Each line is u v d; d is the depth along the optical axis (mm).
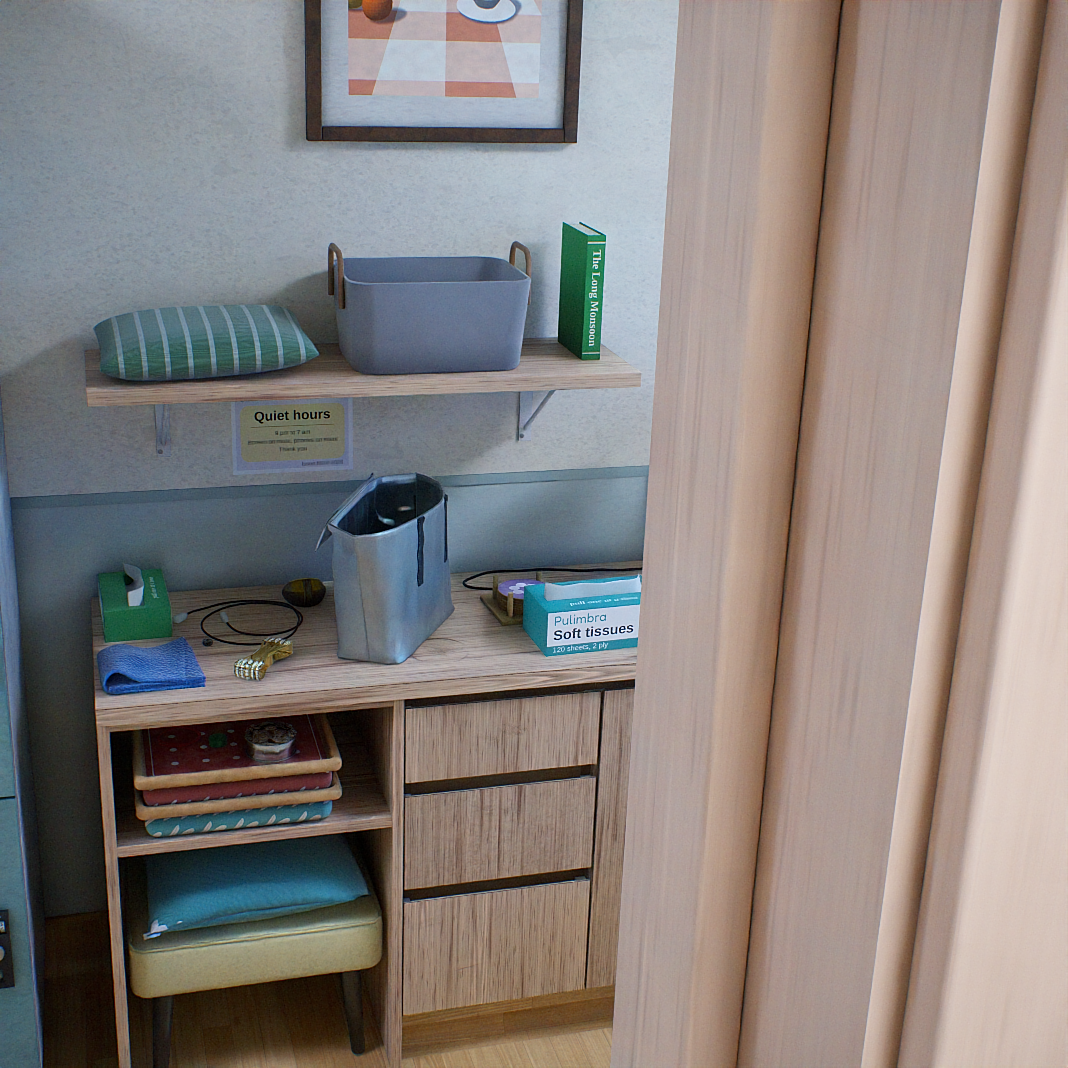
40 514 2631
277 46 2481
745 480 273
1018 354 218
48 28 2381
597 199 2712
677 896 313
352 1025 2705
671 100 2688
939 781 246
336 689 2401
